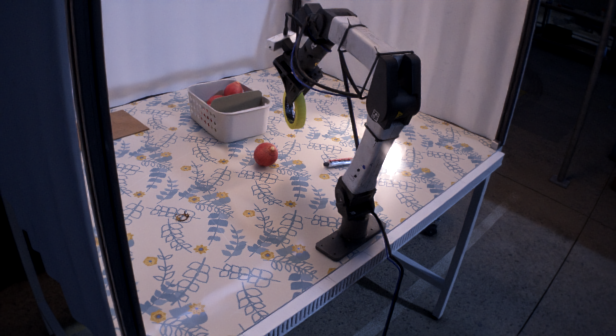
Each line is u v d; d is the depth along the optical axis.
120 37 1.580
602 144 4.123
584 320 2.079
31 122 0.604
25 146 0.647
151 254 0.997
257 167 1.365
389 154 1.504
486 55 1.582
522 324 2.063
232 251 1.032
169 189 1.227
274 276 0.973
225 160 1.386
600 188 3.321
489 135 1.681
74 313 0.797
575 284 2.323
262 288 0.939
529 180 3.336
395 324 2.048
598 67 2.853
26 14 0.454
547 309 2.153
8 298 1.924
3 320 1.806
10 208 1.445
